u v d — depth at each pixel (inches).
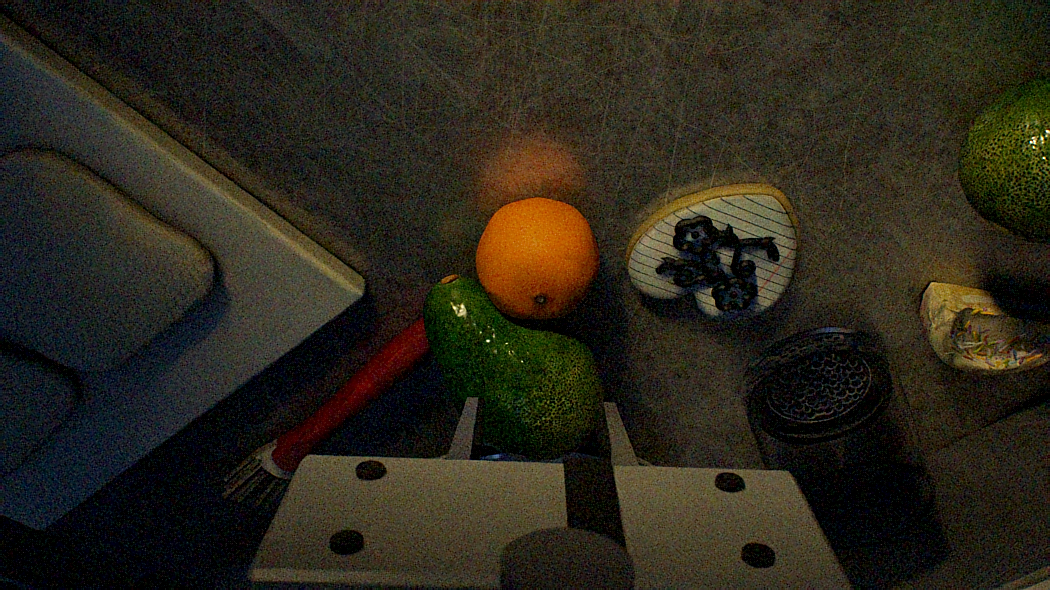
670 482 8.16
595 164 18.42
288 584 6.69
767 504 7.88
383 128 17.63
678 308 21.11
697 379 22.70
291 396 22.36
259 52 16.49
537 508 7.65
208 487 24.49
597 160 18.36
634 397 23.01
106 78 16.67
